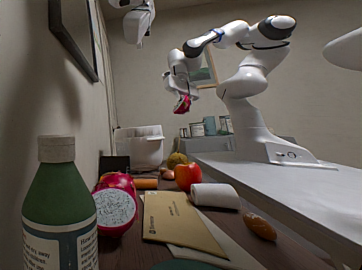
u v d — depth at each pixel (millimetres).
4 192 189
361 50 328
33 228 117
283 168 547
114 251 223
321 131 1394
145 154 650
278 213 351
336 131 1371
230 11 1843
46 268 105
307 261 209
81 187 136
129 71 2187
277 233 248
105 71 1334
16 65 253
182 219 274
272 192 379
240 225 260
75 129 479
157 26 2165
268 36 689
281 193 376
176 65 824
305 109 1448
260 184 420
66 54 488
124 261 203
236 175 489
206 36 752
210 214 291
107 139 1091
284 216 340
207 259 196
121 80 2200
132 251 220
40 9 358
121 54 2271
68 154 144
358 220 301
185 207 314
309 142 1400
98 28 1432
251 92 632
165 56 2054
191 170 400
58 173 136
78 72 588
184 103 694
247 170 528
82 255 110
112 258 210
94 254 118
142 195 422
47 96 339
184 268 168
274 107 1517
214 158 733
